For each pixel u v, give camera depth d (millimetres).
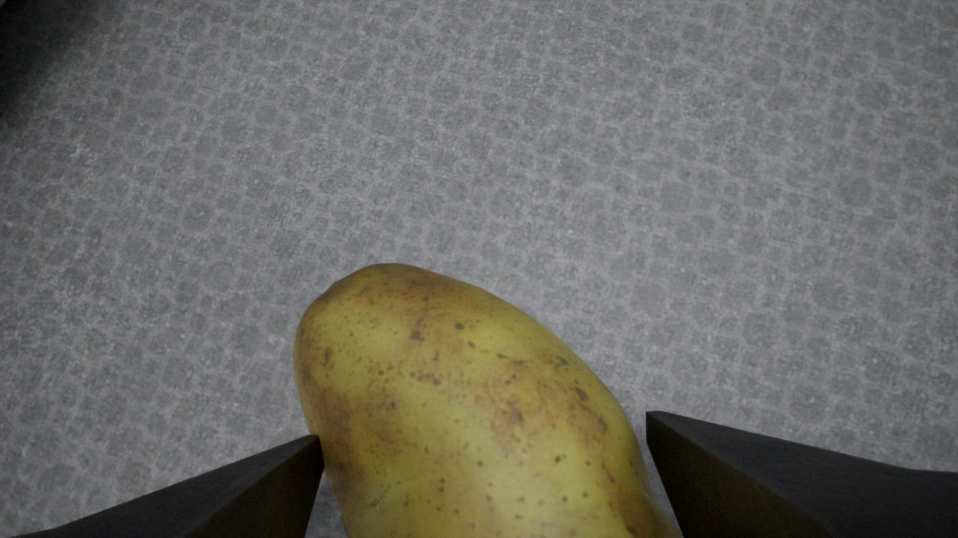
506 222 142
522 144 146
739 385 128
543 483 84
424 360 92
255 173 152
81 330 146
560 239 139
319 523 130
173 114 158
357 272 110
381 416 91
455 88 151
